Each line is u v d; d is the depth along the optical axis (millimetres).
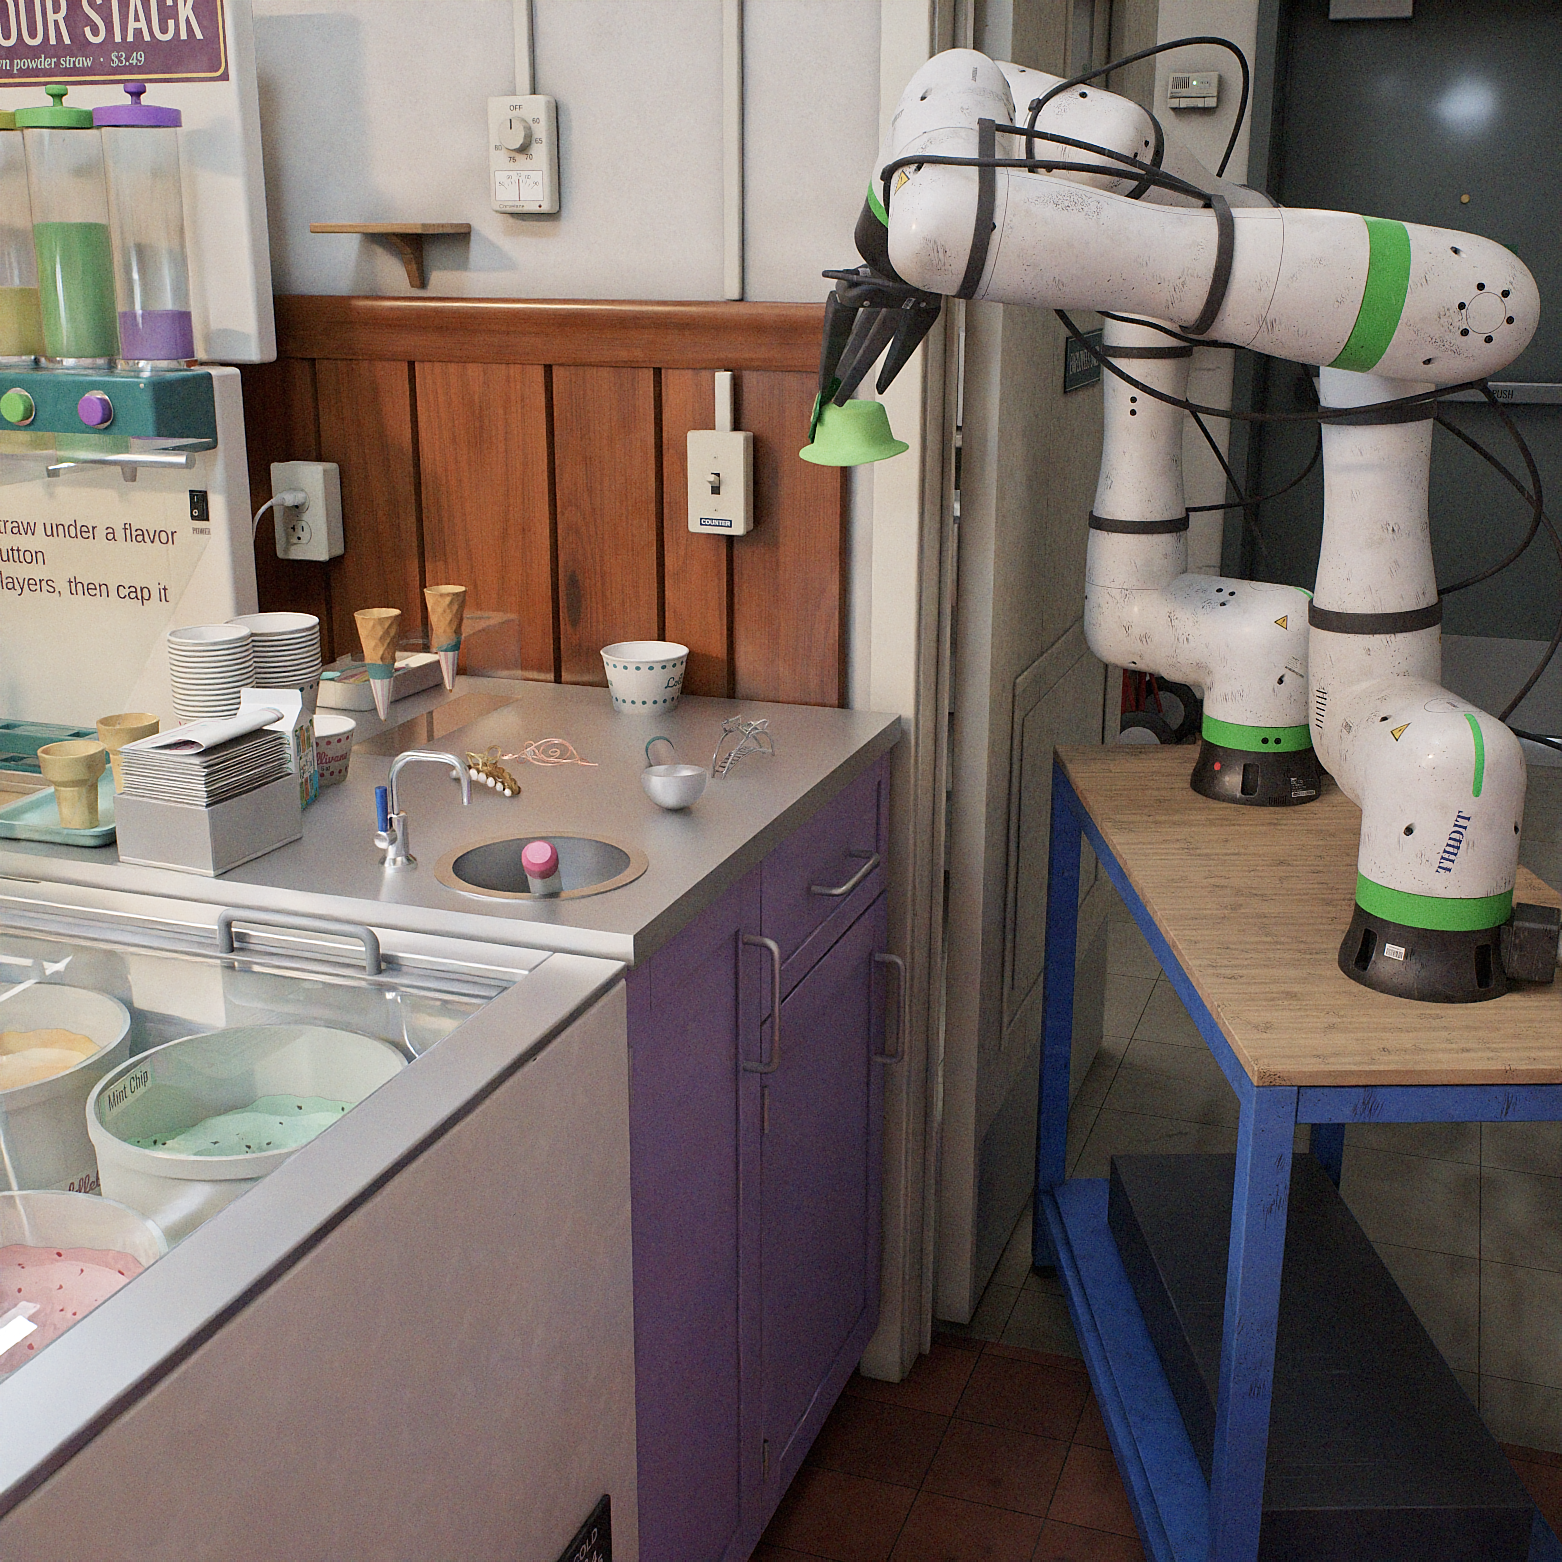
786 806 1839
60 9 2179
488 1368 1337
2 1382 981
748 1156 1860
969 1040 2452
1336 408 1758
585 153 2174
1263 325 1535
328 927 1518
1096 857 3191
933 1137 2429
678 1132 1686
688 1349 1766
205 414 2132
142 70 2164
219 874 1643
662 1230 1672
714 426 2186
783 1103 1966
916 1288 2471
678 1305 1729
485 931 1550
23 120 2079
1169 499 2295
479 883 1719
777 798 1865
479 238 2246
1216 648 2238
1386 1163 3037
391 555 2375
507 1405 1372
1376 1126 3163
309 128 2283
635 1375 1631
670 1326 1715
